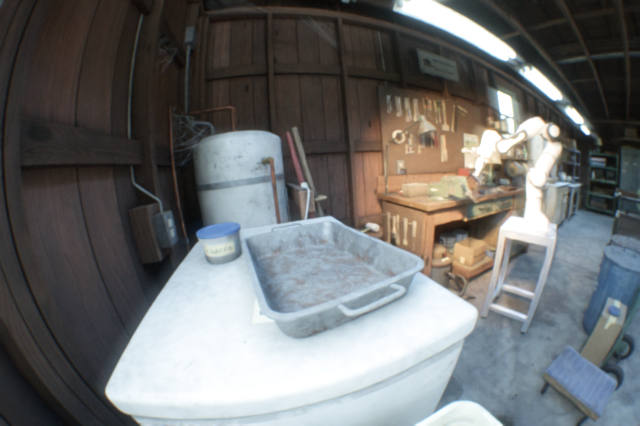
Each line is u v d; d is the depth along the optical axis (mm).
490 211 1605
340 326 279
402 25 1695
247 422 177
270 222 1055
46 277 175
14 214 87
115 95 432
